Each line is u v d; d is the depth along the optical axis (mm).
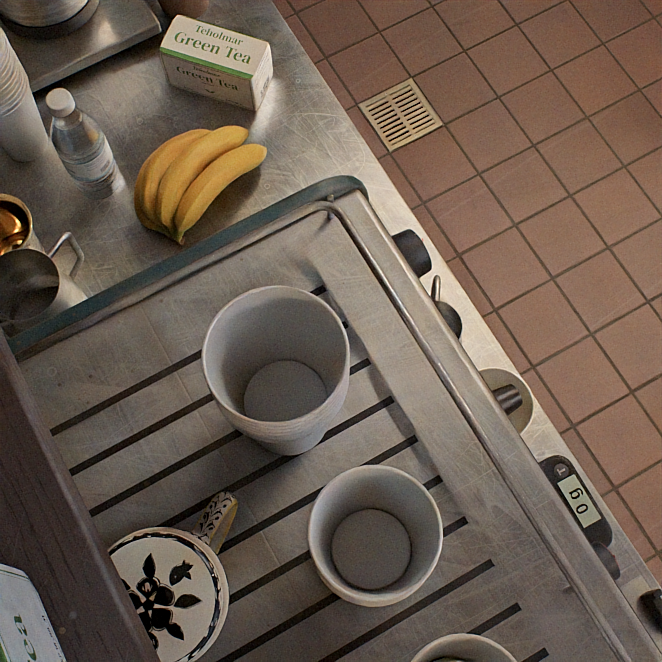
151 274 757
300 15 2491
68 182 1327
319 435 670
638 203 2301
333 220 784
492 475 714
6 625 360
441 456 719
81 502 460
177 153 1265
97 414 733
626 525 2051
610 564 763
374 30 2473
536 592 686
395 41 2461
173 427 729
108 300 751
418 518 614
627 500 2068
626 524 2052
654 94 2400
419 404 732
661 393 2146
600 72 2423
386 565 644
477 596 685
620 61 2433
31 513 439
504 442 722
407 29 2472
